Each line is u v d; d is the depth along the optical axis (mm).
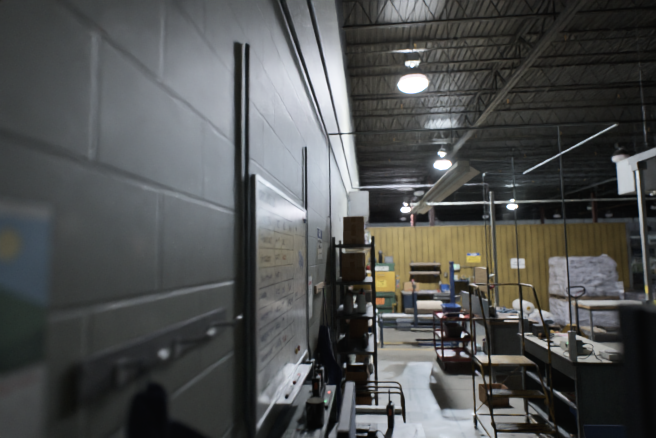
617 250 11540
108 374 637
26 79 502
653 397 525
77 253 584
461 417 4979
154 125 805
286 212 2014
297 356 2230
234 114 1302
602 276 10225
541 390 5130
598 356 4015
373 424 2249
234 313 1259
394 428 2267
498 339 6309
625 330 579
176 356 858
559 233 11718
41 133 524
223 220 1181
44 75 531
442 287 11799
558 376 4486
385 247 12127
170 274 857
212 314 1066
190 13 986
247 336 1329
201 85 1043
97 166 631
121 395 679
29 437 487
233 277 1257
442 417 4988
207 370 1040
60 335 548
